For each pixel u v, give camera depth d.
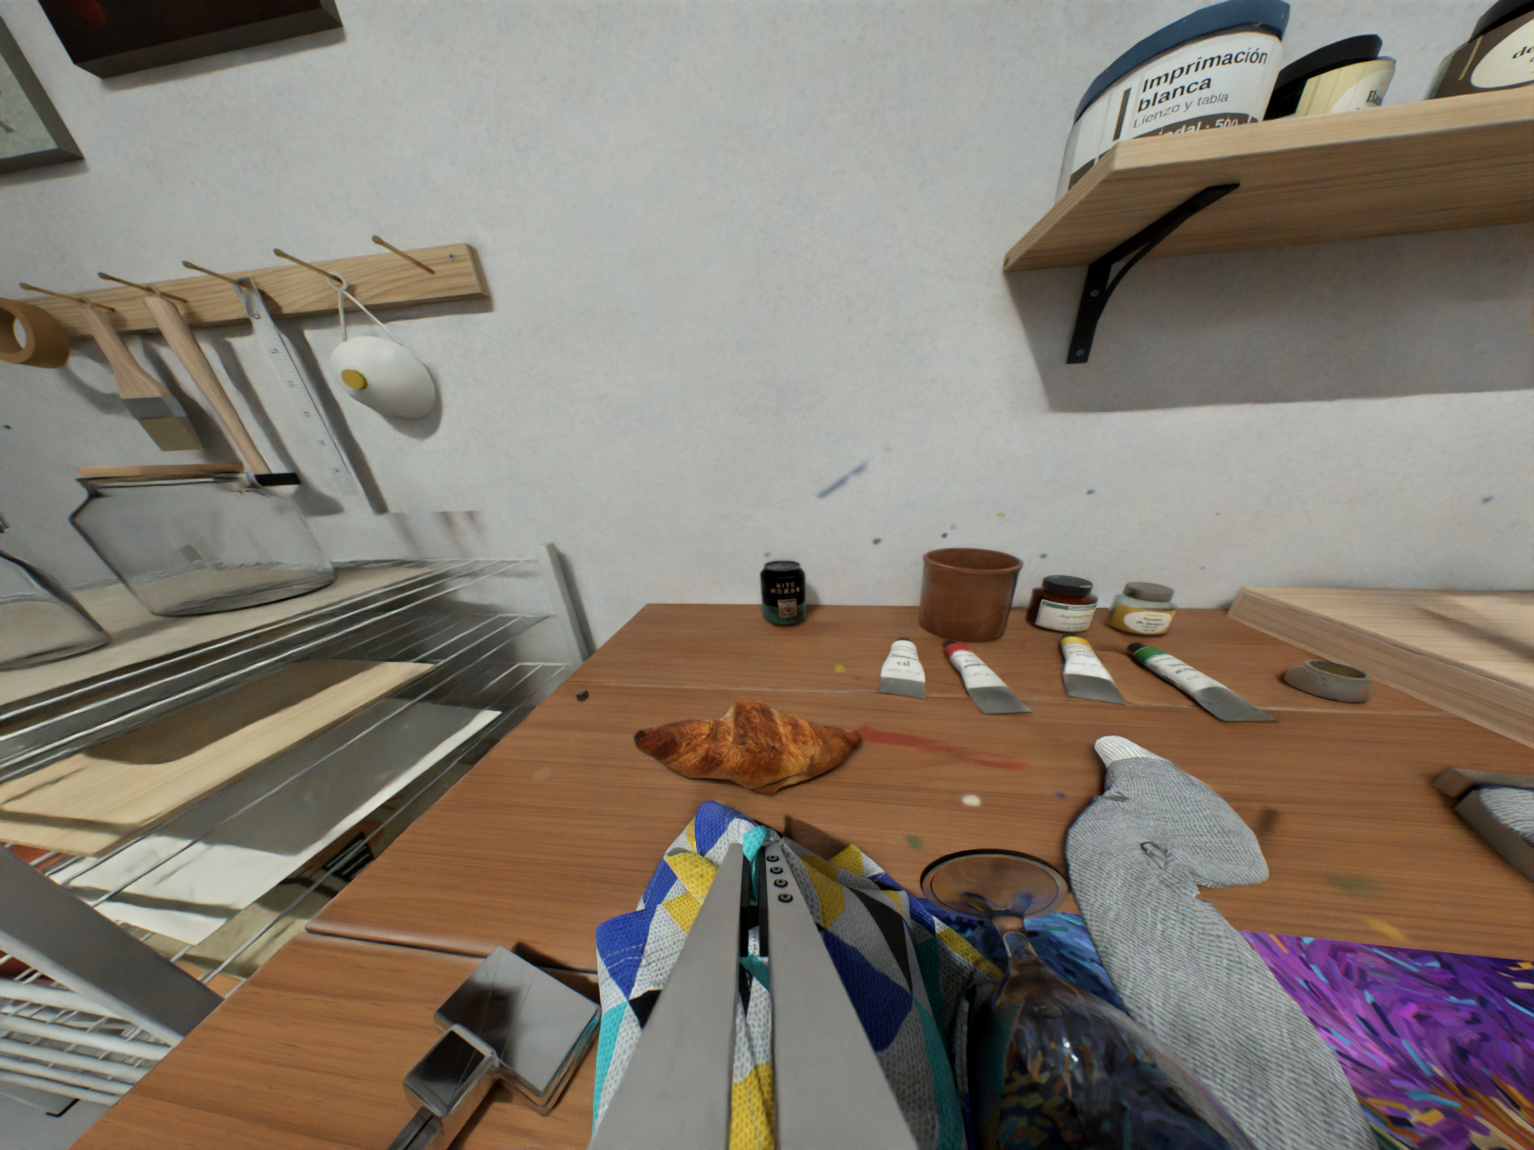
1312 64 0.279
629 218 0.423
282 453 0.597
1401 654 0.345
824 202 0.398
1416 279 0.371
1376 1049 0.148
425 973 0.182
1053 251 0.361
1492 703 0.297
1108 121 0.280
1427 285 0.372
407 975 0.182
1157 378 0.428
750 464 0.520
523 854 0.236
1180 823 0.224
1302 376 0.412
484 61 0.383
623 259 0.439
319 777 0.446
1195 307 0.399
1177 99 0.257
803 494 0.528
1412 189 0.289
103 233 0.492
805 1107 0.052
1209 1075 0.140
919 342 0.439
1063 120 0.354
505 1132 0.138
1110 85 0.281
